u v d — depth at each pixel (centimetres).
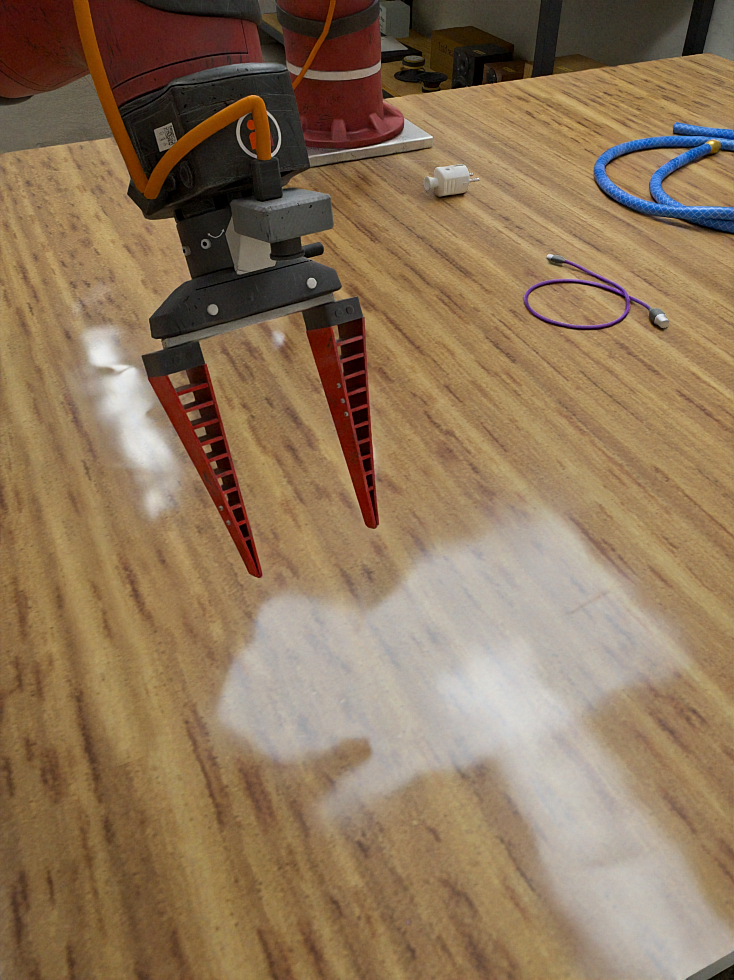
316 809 52.8
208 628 63.2
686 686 59.8
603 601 65.5
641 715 58.0
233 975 45.8
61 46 47.1
